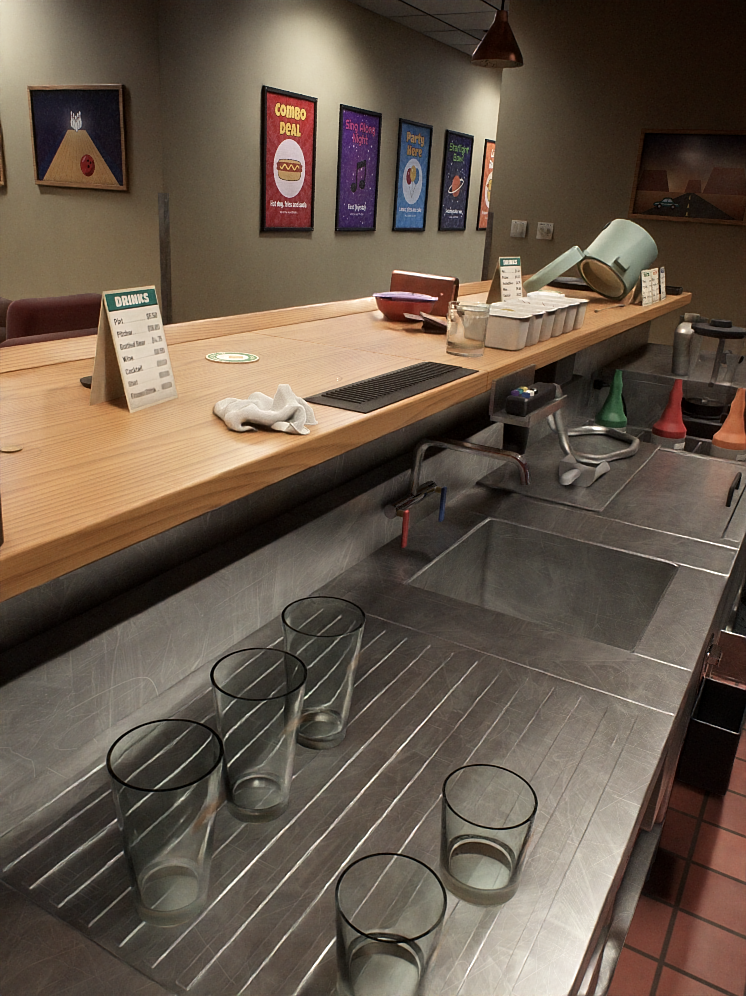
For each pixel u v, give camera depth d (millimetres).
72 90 5123
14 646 825
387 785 836
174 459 876
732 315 5353
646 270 2643
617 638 1509
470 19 6565
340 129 6448
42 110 5295
